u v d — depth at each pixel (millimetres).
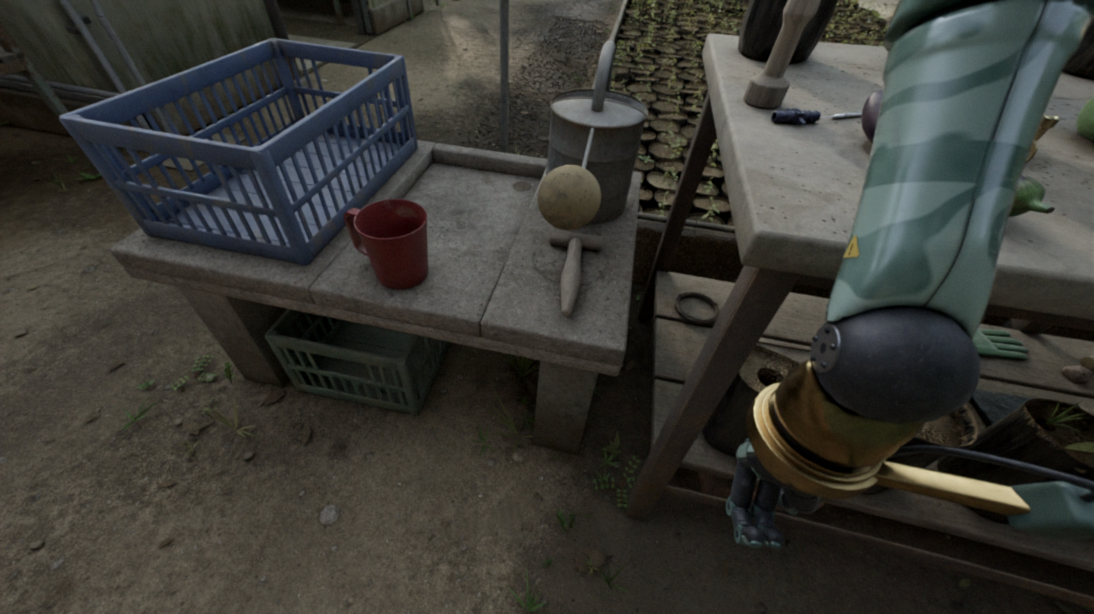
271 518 908
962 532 758
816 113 553
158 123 1960
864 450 212
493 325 709
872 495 787
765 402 255
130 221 1602
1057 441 678
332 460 998
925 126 181
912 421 187
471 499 948
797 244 383
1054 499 194
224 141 952
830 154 499
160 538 877
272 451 1009
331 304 767
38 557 854
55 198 1684
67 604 805
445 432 1055
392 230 777
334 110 784
